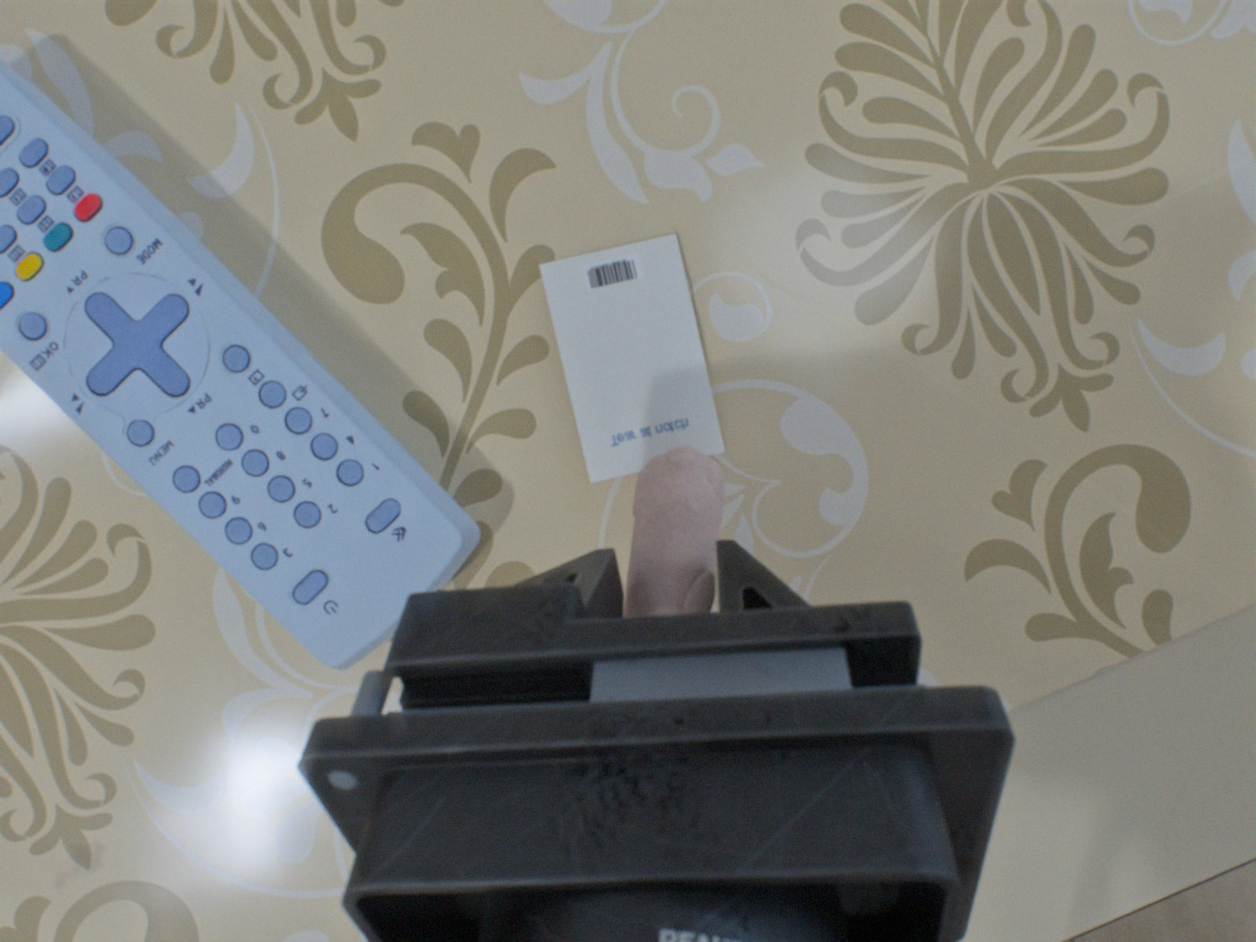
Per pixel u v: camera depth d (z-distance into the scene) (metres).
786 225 0.239
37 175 0.213
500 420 0.241
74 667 0.243
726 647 0.132
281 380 0.217
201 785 0.246
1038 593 0.247
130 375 0.217
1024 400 0.243
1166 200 0.241
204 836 0.247
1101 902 0.254
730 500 0.244
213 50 0.234
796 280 0.240
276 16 0.234
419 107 0.236
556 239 0.238
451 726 0.126
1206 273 0.242
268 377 0.217
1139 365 0.243
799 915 0.113
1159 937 1.038
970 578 0.246
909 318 0.241
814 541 0.245
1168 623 0.248
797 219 0.239
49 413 0.239
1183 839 0.253
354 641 0.222
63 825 0.246
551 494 0.243
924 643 0.247
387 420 0.241
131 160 0.235
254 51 0.234
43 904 0.247
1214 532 0.247
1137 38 0.238
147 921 0.248
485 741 0.123
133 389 0.217
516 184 0.237
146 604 0.242
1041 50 0.238
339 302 0.238
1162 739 0.251
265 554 0.219
